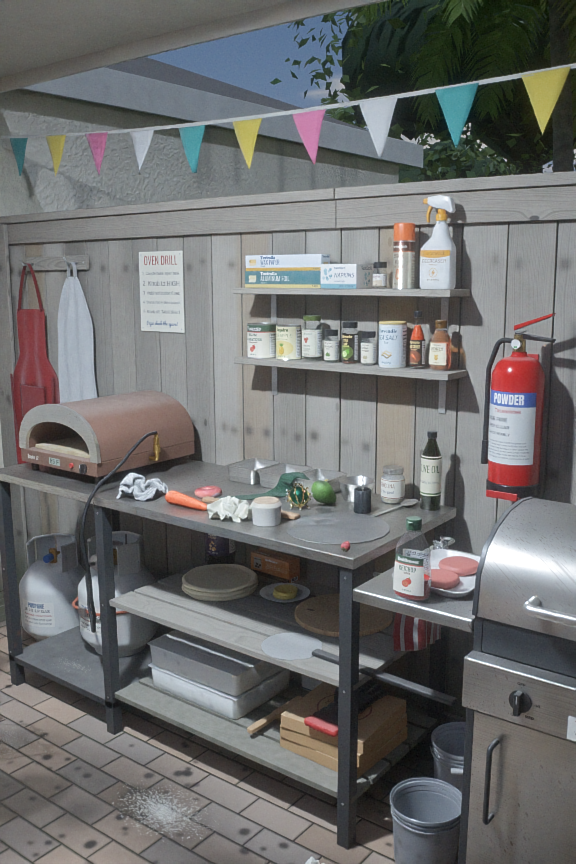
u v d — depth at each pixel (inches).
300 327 109.13
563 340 90.28
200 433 126.32
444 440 101.09
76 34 117.90
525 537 68.11
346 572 83.12
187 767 104.26
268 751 96.83
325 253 107.46
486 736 68.15
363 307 105.26
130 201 178.69
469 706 68.27
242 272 116.50
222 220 116.23
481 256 94.57
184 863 86.72
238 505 95.95
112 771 103.31
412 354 97.95
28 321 145.45
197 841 90.24
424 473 97.55
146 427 116.15
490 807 68.93
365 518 94.94
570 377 90.44
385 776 102.17
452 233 96.26
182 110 185.57
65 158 164.00
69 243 138.38
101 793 98.78
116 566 124.11
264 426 118.36
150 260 126.91
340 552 83.74
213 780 101.52
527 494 89.58
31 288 146.66
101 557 107.06
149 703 107.88
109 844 89.63
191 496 105.09
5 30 115.05
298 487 99.18
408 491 105.36
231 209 114.93
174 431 120.01
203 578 112.08
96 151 130.38
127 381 134.66
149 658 123.73
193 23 113.57
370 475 108.54
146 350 130.81
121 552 121.19
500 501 97.77
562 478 92.74
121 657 124.03
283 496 104.54
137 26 114.58
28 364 147.38
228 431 122.74
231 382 120.90
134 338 132.14
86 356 137.11
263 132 208.52
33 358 146.43
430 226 97.82
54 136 135.77
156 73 208.41
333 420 110.77
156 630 126.60
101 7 105.94
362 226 102.63
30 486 113.72
